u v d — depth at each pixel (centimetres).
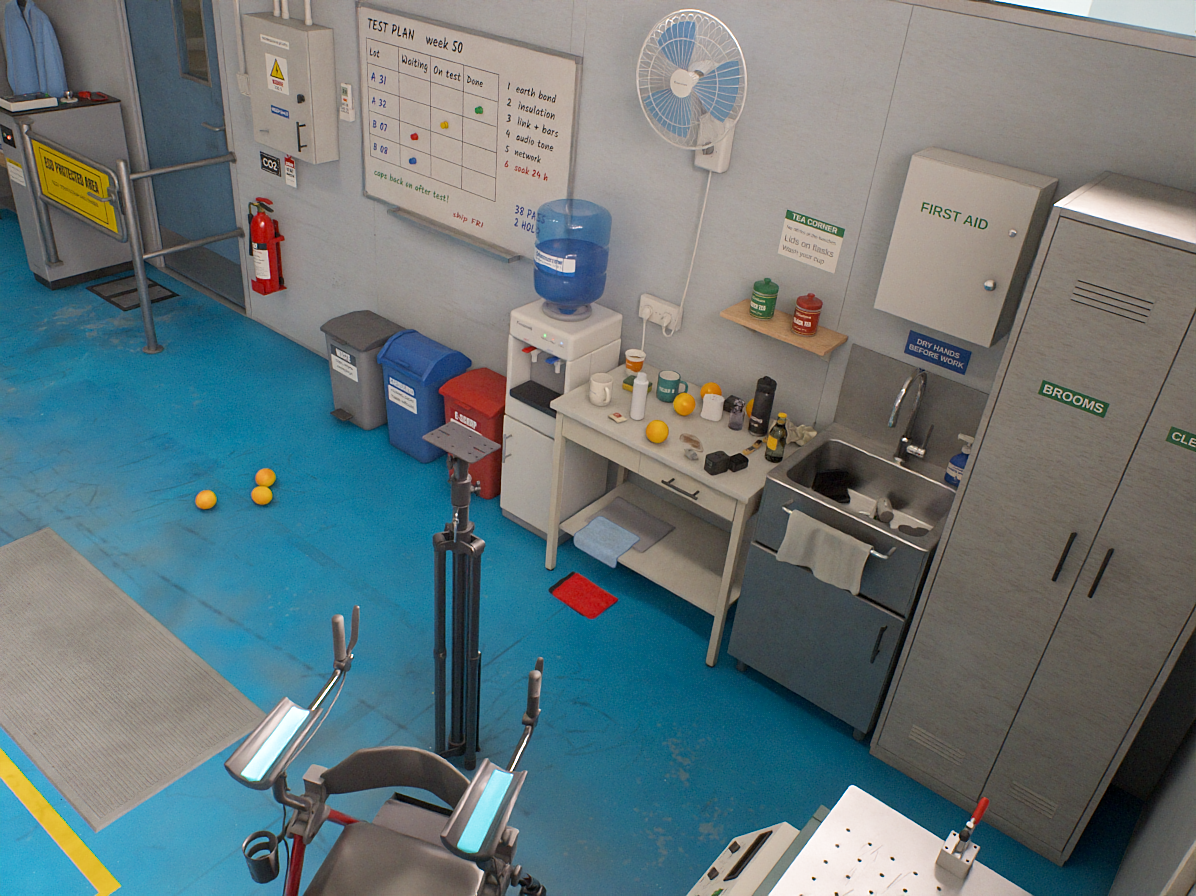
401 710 322.1
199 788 290.2
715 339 355.7
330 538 393.7
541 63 356.5
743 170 322.9
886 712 311.9
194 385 484.4
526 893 247.2
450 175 407.4
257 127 456.6
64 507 395.4
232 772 179.8
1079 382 236.3
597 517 382.8
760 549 317.3
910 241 280.7
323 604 361.2
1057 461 246.9
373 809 289.5
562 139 363.5
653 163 344.0
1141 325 222.9
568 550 400.4
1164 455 230.2
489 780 183.5
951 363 302.5
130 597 355.2
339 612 358.4
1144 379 226.8
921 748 308.4
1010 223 261.6
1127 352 226.9
